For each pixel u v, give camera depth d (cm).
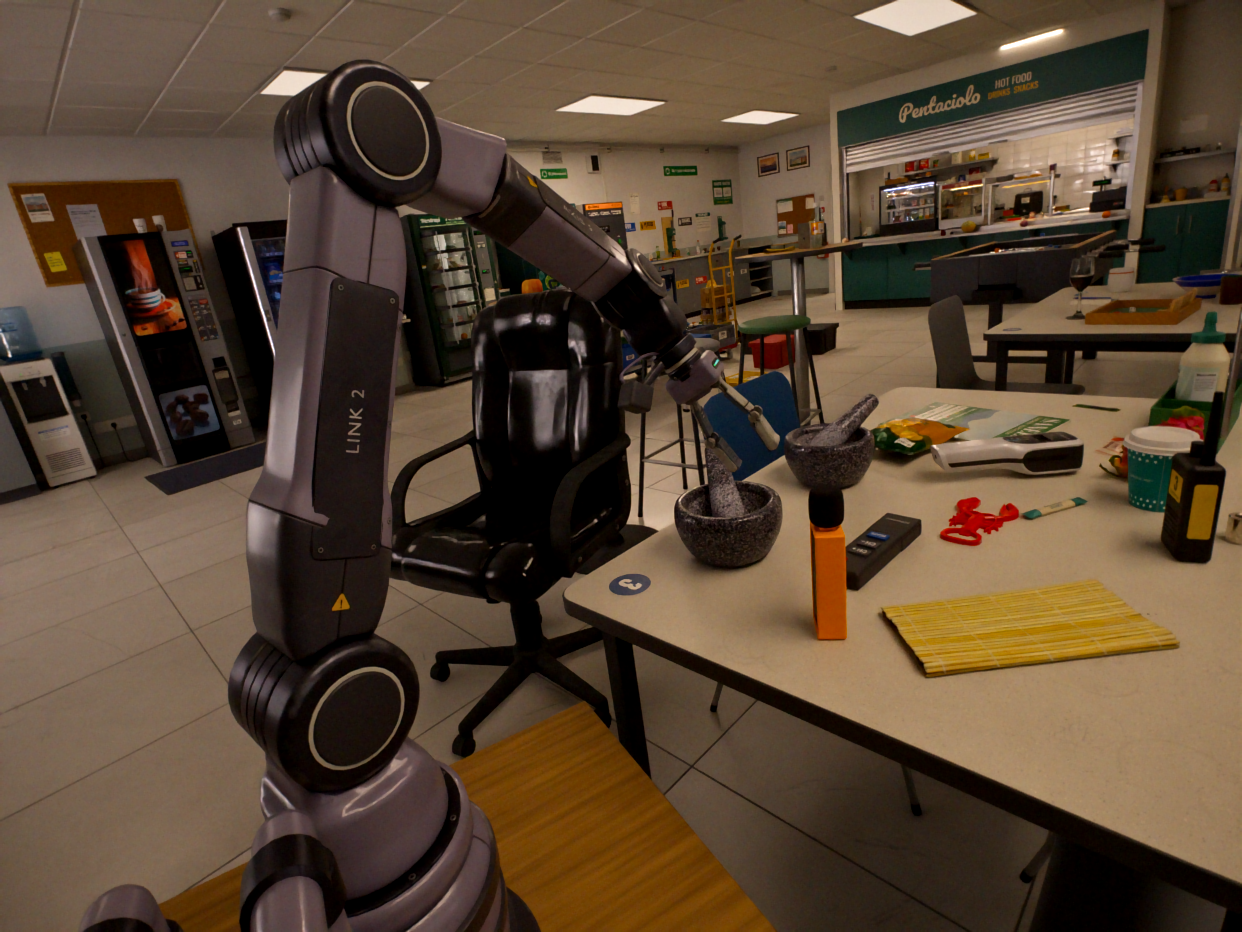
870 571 77.4
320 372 37.0
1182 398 106.0
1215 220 588.8
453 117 639.3
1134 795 45.8
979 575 75.7
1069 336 195.8
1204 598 65.8
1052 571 74.3
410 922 41.0
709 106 763.7
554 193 51.8
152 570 309.9
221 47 383.8
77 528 393.2
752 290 1153.5
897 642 66.0
